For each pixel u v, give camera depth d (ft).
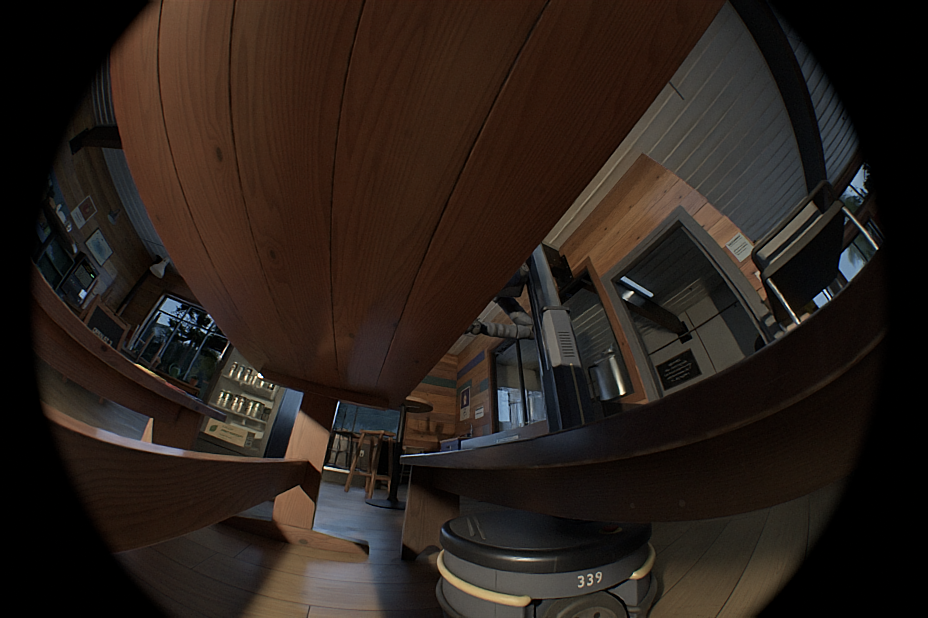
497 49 0.536
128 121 0.410
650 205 6.471
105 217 5.993
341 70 0.570
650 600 0.611
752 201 7.153
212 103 0.546
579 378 2.105
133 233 8.882
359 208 1.018
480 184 0.924
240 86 0.532
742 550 0.757
